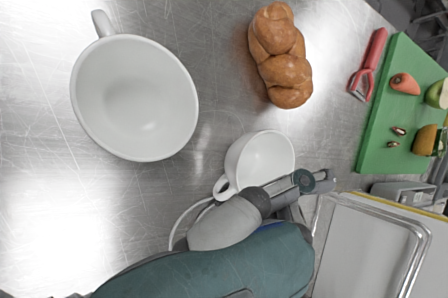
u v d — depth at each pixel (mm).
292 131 335
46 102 176
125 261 250
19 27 157
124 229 239
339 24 325
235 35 244
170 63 167
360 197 409
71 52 175
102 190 216
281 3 226
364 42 367
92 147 201
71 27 171
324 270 480
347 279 433
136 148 190
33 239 197
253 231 97
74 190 203
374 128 441
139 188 235
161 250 271
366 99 405
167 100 208
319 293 493
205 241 89
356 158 461
